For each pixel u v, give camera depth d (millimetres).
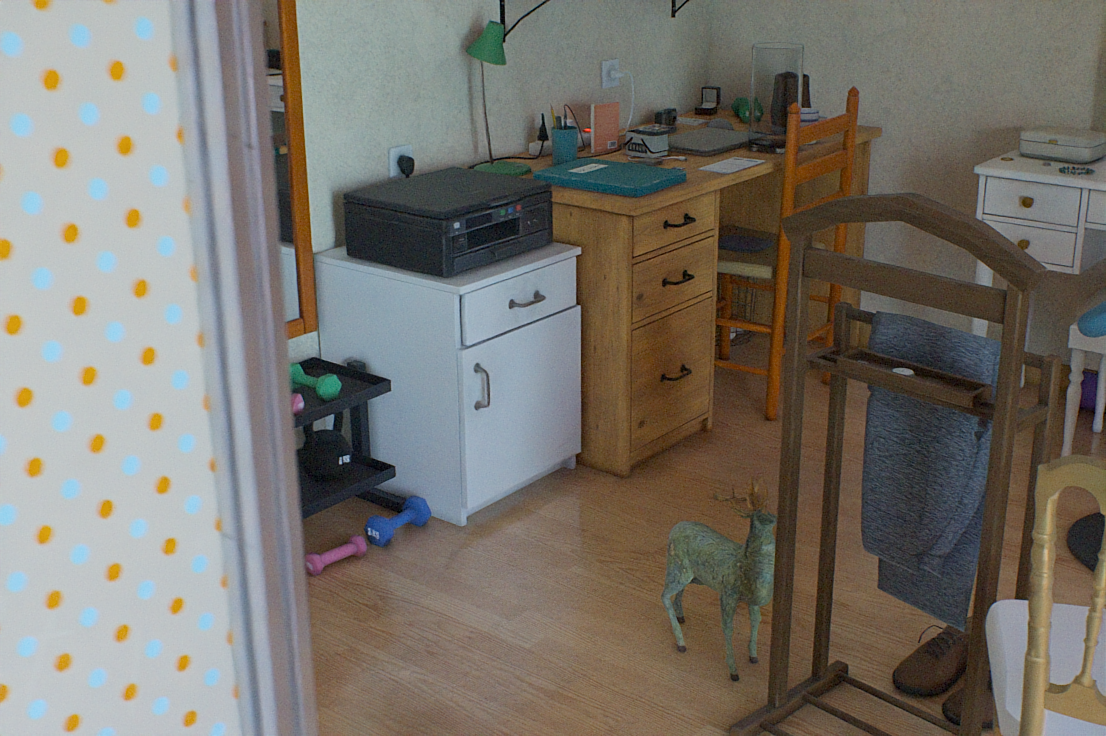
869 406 2445
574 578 3176
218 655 972
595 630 2957
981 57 4165
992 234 2059
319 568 3183
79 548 858
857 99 4032
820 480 3670
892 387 2297
